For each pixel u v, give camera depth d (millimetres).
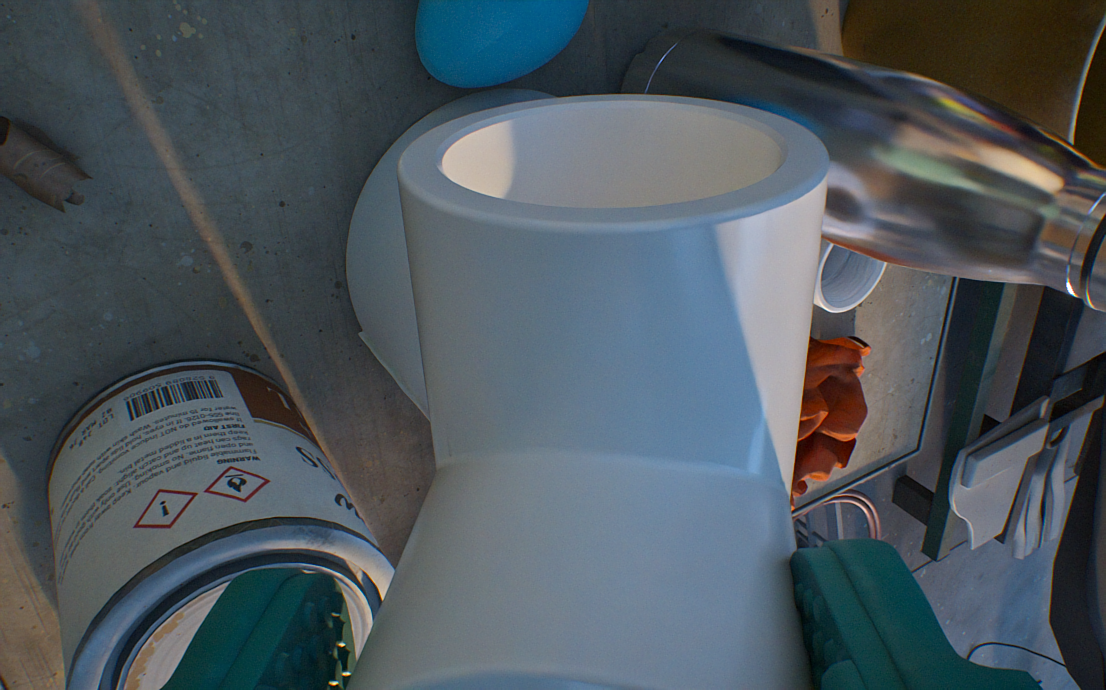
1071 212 252
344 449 418
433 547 94
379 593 300
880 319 611
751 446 103
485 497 96
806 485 603
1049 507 2838
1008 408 2444
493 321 94
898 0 428
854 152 297
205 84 320
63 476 322
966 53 385
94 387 344
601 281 87
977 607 2936
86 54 296
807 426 555
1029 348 2166
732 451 101
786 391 105
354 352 399
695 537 90
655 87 384
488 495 96
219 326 361
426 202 94
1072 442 2783
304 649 89
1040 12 352
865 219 300
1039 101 356
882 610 81
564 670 73
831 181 306
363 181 368
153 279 339
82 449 321
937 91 292
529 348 93
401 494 449
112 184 317
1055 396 2168
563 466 97
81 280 325
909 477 2276
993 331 1888
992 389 2347
